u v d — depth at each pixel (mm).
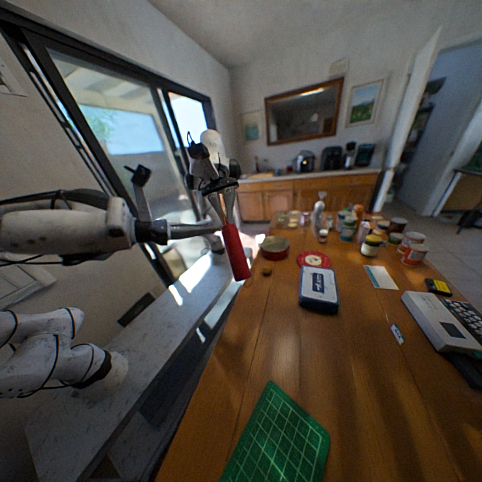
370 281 702
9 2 625
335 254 893
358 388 415
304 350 507
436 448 324
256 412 401
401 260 780
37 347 440
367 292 657
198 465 346
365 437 347
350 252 890
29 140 690
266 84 2229
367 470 313
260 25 1532
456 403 371
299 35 1767
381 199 1938
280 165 2765
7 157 642
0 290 627
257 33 1633
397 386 408
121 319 1094
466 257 1652
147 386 624
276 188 2483
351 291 671
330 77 1985
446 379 407
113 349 770
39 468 482
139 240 334
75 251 284
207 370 496
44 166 734
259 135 2599
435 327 464
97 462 500
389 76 1841
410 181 2899
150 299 1289
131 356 730
